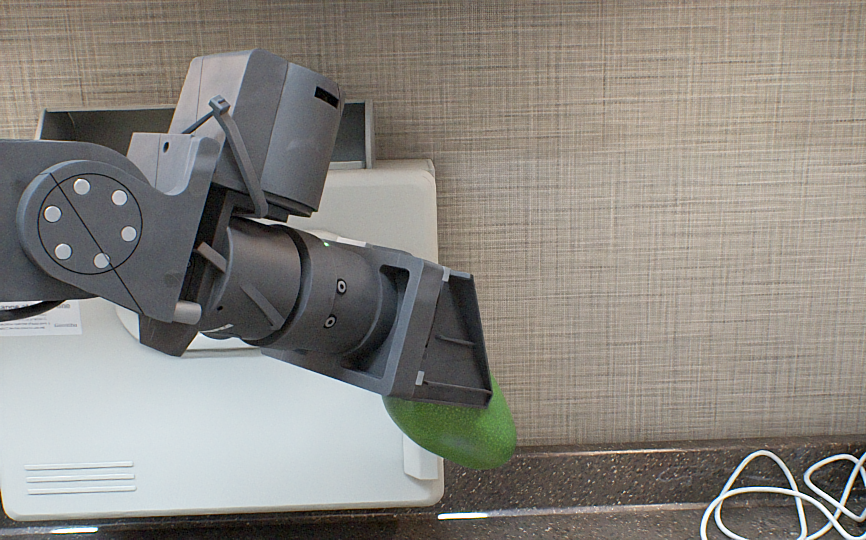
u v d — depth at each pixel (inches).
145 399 23.72
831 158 27.44
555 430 29.40
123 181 11.85
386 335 16.89
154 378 23.59
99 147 11.92
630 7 26.20
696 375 29.05
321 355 17.20
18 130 26.61
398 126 26.87
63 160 11.62
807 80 26.84
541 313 28.41
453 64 26.47
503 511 29.16
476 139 27.02
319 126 14.29
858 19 26.45
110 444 24.01
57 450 24.01
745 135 27.20
